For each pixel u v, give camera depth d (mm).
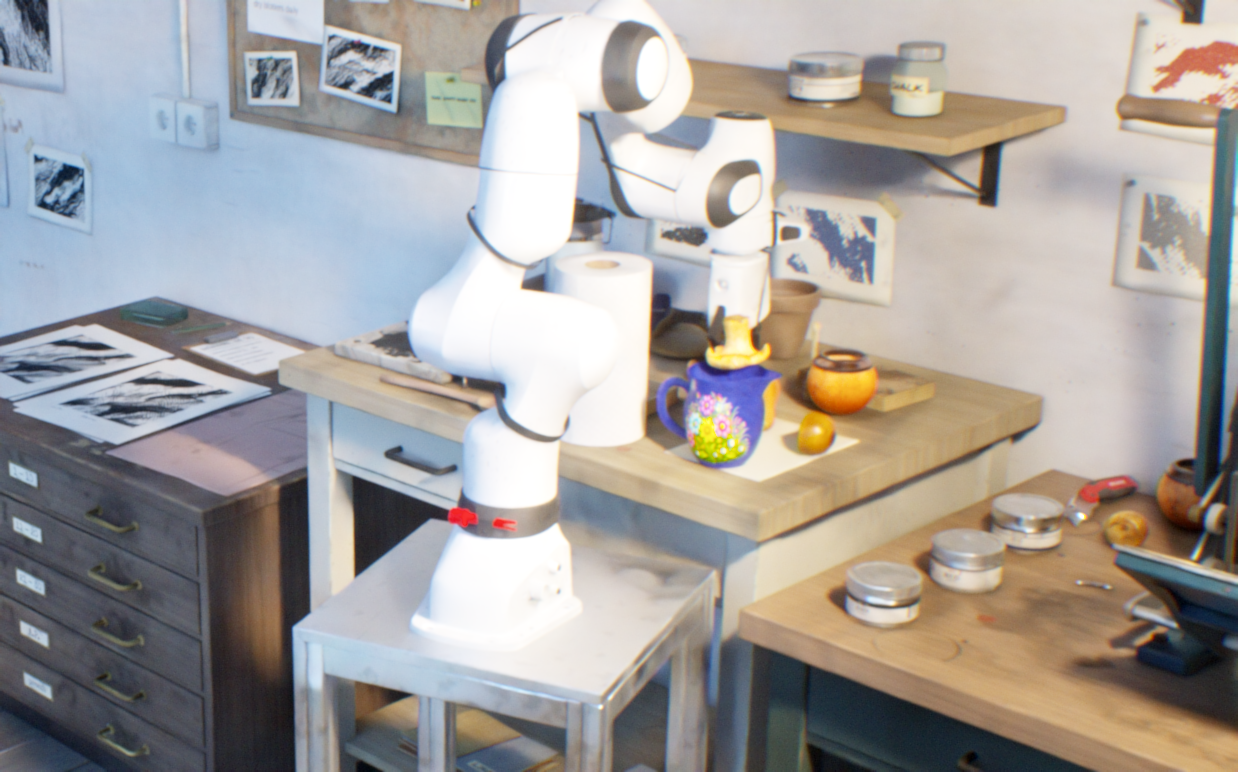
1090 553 2679
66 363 4103
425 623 2562
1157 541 2702
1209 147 2694
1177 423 2816
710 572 2677
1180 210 2741
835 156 3136
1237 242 2692
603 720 2404
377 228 3963
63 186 4743
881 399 2907
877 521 2838
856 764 3375
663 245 3428
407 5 3741
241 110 4172
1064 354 2921
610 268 2802
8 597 3936
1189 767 2173
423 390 3086
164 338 4231
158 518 3479
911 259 3076
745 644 2715
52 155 4750
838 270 3174
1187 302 2765
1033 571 2638
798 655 2531
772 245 2871
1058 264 2896
